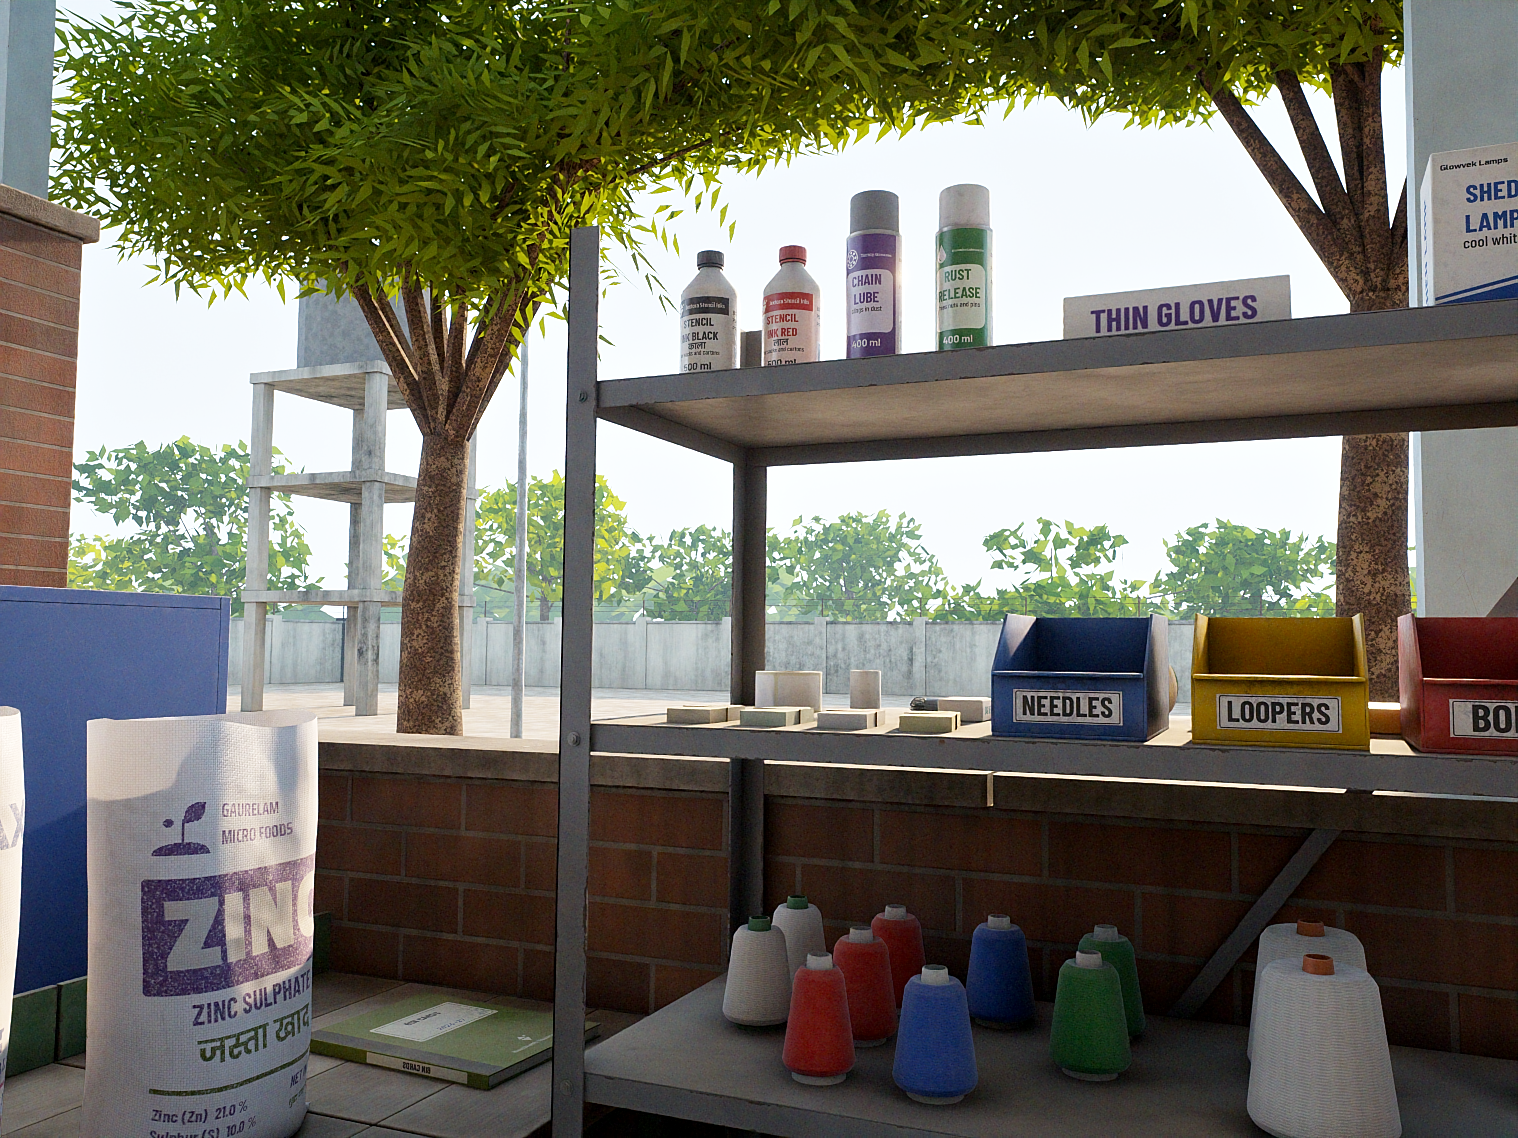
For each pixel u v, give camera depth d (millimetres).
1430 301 1183
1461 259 1155
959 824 1720
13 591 1864
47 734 1910
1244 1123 1228
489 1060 1603
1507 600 1469
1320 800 1530
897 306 1390
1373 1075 1146
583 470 1401
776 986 1500
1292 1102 1156
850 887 1777
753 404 1529
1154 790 1608
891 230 1395
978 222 1371
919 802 1730
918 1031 1272
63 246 3467
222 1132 1264
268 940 1336
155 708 2090
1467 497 4049
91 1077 1253
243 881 1316
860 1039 1435
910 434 1732
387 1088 1551
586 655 1384
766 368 1325
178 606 2136
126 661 2040
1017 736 1223
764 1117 1270
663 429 1622
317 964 2079
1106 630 1416
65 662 1940
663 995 1882
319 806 2169
